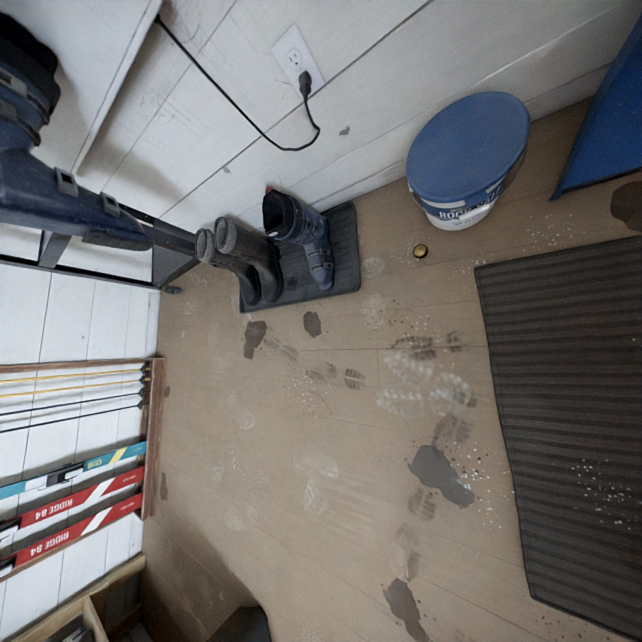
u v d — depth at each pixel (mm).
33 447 1263
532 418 548
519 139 445
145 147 657
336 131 627
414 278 744
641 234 482
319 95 535
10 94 325
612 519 466
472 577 587
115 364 1577
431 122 542
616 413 477
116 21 351
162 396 1667
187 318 1578
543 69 499
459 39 445
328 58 468
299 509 904
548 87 535
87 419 1455
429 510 655
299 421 948
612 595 457
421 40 444
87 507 1417
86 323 1493
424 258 733
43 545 1196
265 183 815
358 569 751
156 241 1004
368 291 832
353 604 749
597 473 483
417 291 735
